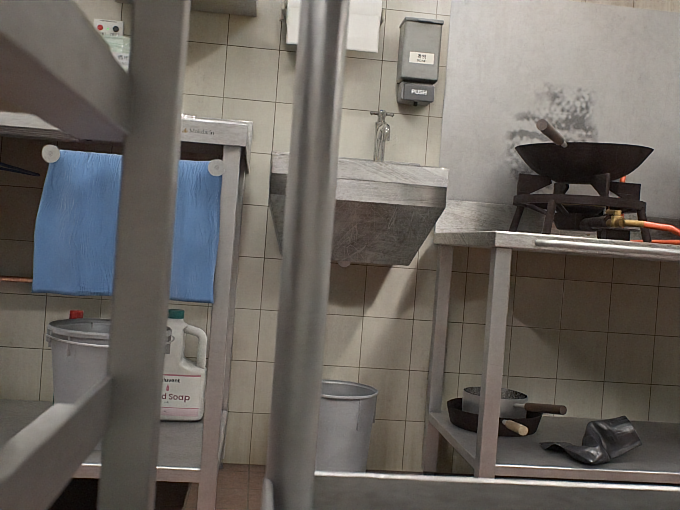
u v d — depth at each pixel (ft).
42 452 0.732
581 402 7.728
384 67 7.466
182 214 5.112
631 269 7.756
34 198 7.160
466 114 7.538
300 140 1.213
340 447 6.608
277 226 6.418
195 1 6.928
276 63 7.361
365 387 7.188
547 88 7.615
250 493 6.570
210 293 5.153
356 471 6.718
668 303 7.802
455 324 7.584
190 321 7.324
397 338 7.528
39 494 0.733
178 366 6.585
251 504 6.301
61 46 0.695
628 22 7.686
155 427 1.107
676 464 6.085
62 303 7.202
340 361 7.476
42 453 0.733
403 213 6.320
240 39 7.323
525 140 7.602
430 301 7.554
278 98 7.369
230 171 5.303
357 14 6.987
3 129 6.344
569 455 6.118
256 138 7.355
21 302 7.165
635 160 6.482
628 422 6.017
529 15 7.583
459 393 7.601
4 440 5.656
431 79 7.194
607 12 7.663
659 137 7.741
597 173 6.505
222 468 7.217
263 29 7.343
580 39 7.640
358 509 1.296
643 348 7.784
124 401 1.086
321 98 1.208
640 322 7.775
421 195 6.257
